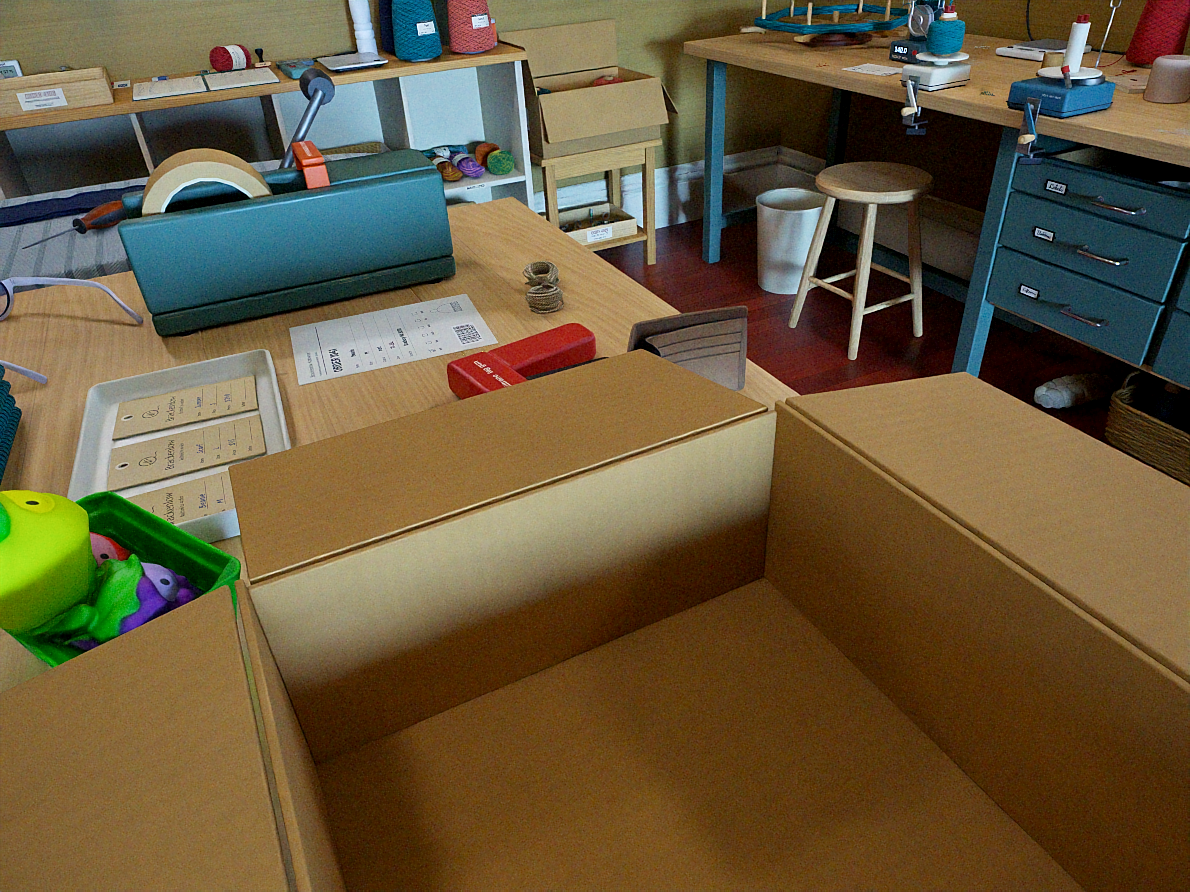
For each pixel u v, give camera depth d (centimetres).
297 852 19.0
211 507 46.5
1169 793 22.8
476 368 54.5
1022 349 243.3
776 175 361.1
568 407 37.6
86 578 33.0
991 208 192.3
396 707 32.7
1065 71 161.7
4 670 37.8
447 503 30.6
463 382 53.9
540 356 56.3
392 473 33.6
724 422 34.0
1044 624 25.0
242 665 23.9
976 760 29.7
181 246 63.5
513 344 57.8
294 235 66.5
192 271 64.7
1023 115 169.7
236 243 65.0
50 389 60.6
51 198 111.2
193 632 25.3
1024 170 182.5
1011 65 210.6
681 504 34.5
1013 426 34.3
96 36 237.0
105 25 236.7
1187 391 199.6
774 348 252.3
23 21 228.5
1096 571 25.5
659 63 314.7
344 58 244.2
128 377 57.6
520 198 280.8
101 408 56.9
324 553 28.4
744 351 53.5
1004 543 26.4
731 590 39.1
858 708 33.1
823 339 255.5
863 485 30.8
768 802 29.9
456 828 29.8
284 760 21.4
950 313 265.7
